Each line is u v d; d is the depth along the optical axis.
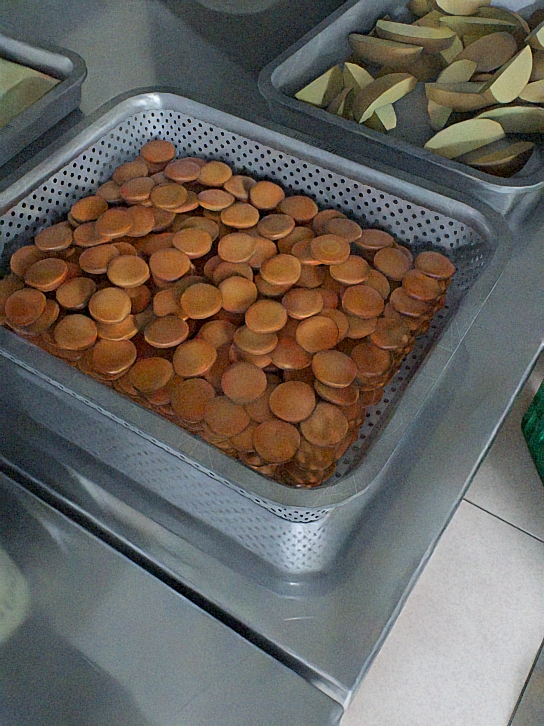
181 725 0.349
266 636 0.375
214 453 0.365
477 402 0.463
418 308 0.462
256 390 0.416
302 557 0.400
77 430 0.450
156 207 0.521
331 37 0.676
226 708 0.353
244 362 0.425
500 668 1.222
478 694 1.197
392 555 0.401
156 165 0.553
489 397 0.465
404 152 0.557
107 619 0.379
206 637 0.374
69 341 0.443
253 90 0.676
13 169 0.604
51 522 0.412
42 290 0.471
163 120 0.573
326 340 0.438
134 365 0.436
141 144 0.626
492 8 0.710
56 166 0.516
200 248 0.487
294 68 0.645
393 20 0.751
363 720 1.172
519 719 1.174
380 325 0.454
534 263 0.539
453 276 0.517
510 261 0.540
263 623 0.378
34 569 0.395
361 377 0.432
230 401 0.417
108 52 0.715
